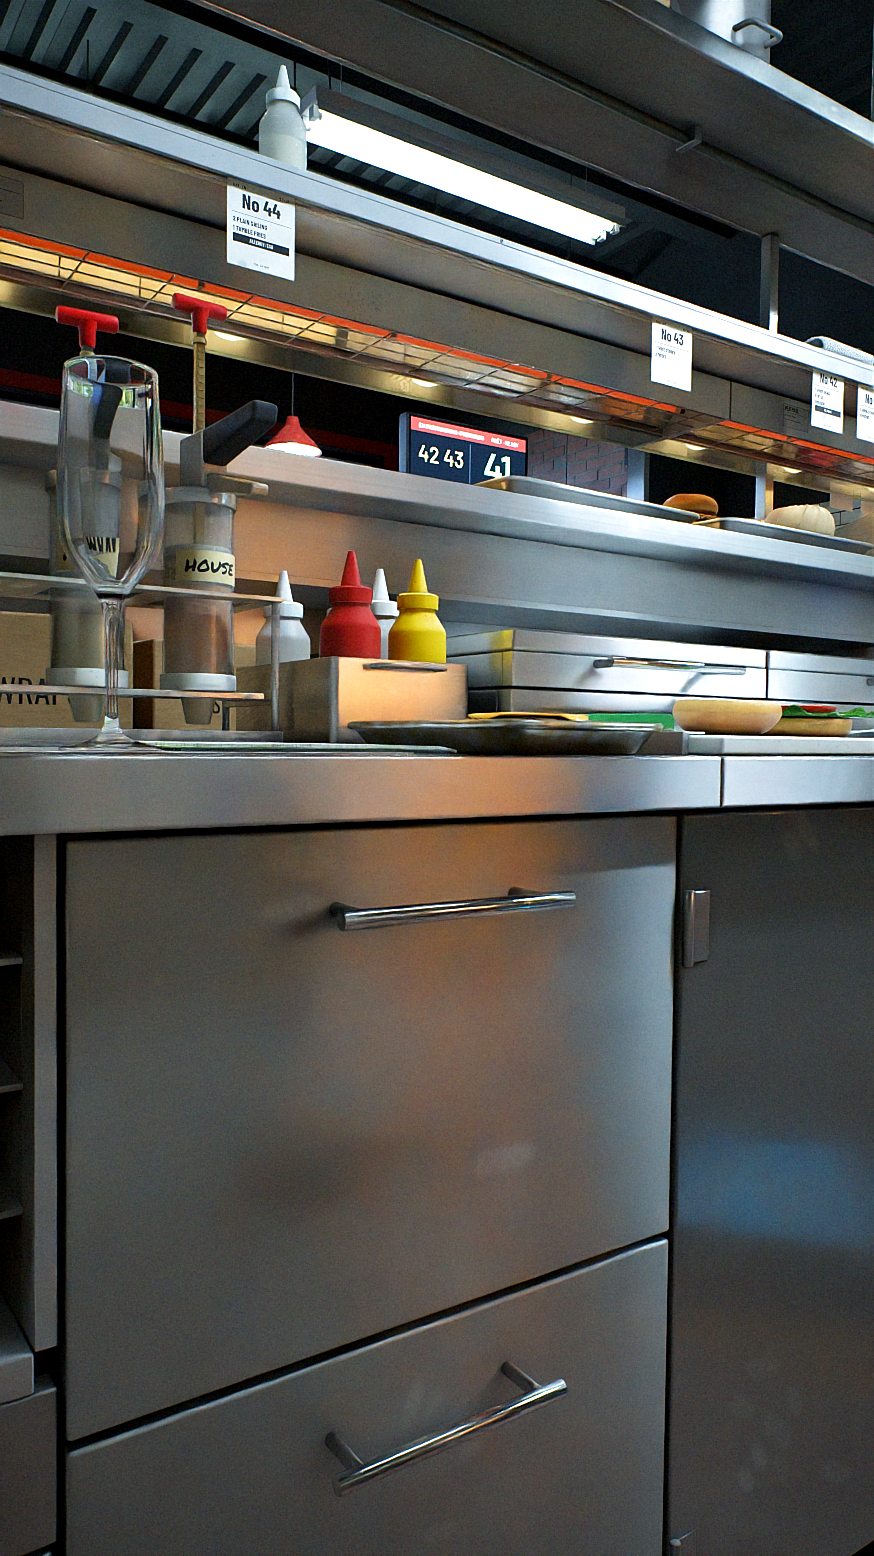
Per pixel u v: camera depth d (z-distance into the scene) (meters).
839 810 0.937
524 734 0.732
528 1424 0.760
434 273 1.367
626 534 1.491
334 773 0.621
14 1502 0.564
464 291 1.421
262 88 4.843
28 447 1.072
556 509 1.418
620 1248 0.819
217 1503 0.626
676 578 1.690
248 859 0.622
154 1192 0.597
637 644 1.119
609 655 1.045
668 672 1.146
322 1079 0.655
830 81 4.769
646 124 1.690
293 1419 0.653
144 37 4.560
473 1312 0.728
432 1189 0.705
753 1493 0.905
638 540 1.512
